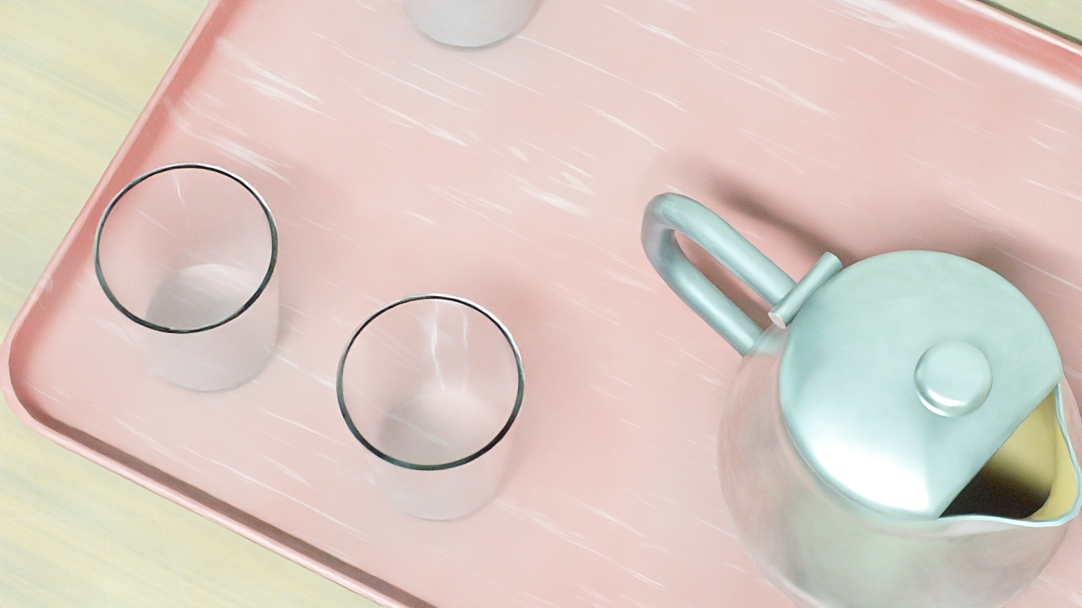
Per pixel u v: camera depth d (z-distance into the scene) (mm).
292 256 1105
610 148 1118
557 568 1060
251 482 1073
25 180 1123
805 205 1108
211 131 1123
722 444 1022
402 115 1124
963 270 976
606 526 1065
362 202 1112
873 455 951
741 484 1008
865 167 1114
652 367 1087
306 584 1065
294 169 1117
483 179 1114
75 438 1075
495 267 1102
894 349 962
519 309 1096
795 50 1131
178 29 1145
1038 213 1106
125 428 1082
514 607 1055
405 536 1065
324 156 1119
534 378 1086
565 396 1083
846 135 1118
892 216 1106
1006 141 1116
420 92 1128
